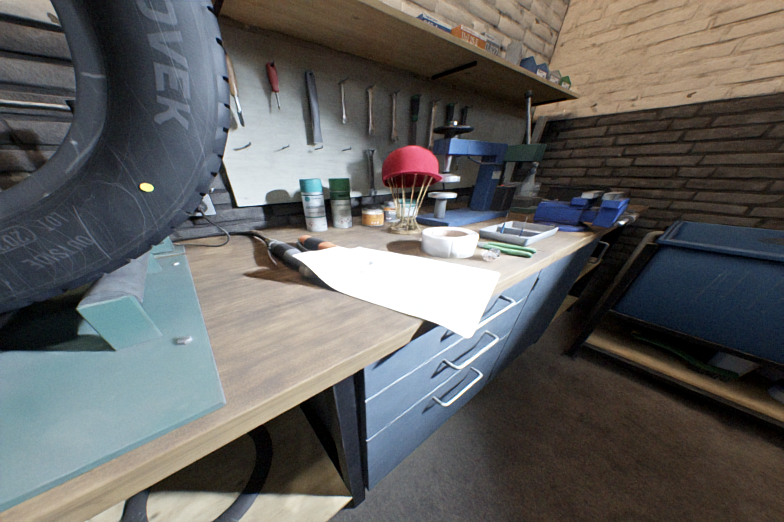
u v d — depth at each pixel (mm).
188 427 186
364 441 465
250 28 581
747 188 996
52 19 431
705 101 998
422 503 691
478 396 1012
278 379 228
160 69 200
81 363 238
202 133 235
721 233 1011
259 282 423
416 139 1002
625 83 1139
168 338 272
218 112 241
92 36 189
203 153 244
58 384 215
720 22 914
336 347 268
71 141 209
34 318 311
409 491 717
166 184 235
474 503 690
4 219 203
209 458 691
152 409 192
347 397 350
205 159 251
